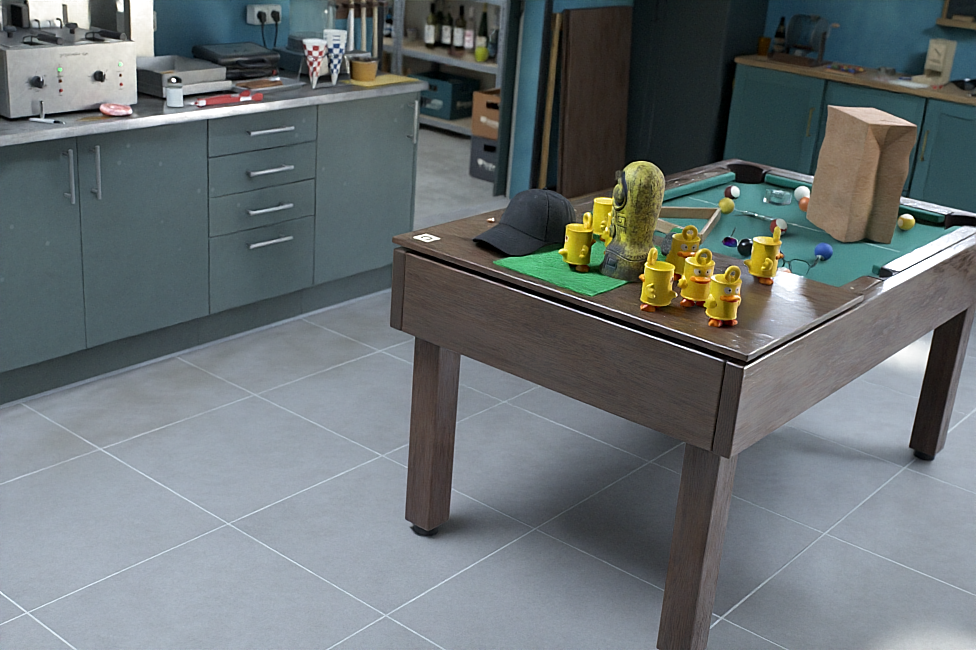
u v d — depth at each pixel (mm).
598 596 3140
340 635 2903
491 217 3298
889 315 3116
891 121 3508
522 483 3679
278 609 2982
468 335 2981
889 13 6442
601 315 2730
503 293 2877
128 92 3967
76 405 3947
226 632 2881
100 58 3853
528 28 6402
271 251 4513
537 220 3010
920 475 3930
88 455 3639
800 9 6749
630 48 6845
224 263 4353
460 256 2957
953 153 5949
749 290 2879
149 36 4372
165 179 4051
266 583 3083
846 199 3556
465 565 3230
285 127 4344
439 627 2963
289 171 4470
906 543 3514
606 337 2712
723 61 6635
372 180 4826
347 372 4357
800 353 2721
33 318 3811
